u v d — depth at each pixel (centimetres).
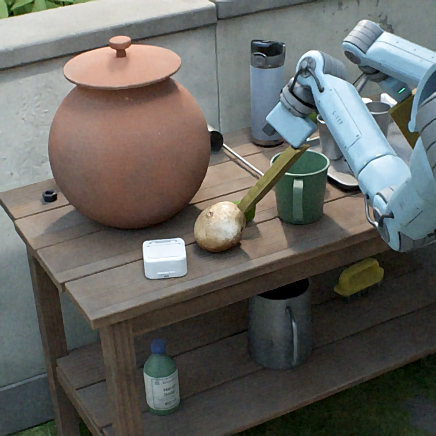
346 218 198.9
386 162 154.8
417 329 237.6
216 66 240.6
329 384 220.6
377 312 244.8
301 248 189.3
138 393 187.1
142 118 181.8
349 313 245.0
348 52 193.2
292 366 225.9
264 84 222.3
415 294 251.1
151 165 182.3
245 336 238.3
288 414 260.4
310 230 195.2
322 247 190.6
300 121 175.7
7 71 214.4
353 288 248.3
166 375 208.2
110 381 185.4
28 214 206.1
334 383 220.8
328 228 195.6
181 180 187.2
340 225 196.5
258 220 199.6
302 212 194.5
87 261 188.1
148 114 182.4
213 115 246.1
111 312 172.6
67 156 185.0
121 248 191.9
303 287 228.5
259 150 229.1
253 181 215.2
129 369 183.5
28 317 244.3
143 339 238.8
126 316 174.3
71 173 185.5
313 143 228.4
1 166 223.4
